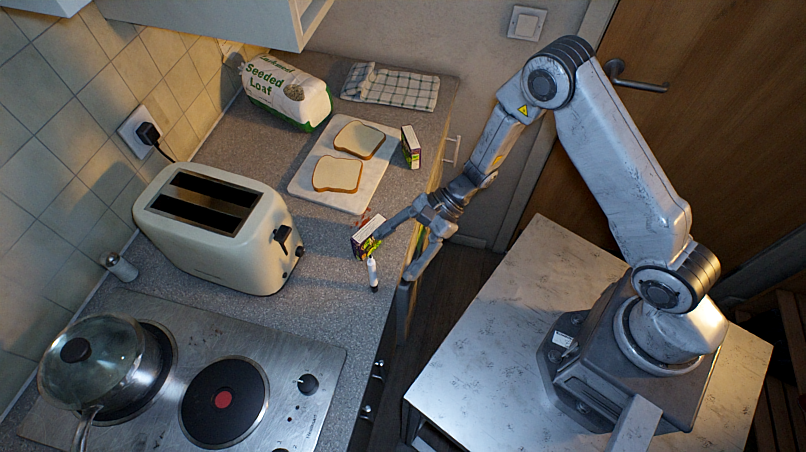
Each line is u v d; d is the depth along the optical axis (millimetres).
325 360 769
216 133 1084
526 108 518
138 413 713
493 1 1015
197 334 792
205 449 689
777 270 1561
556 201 1563
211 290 848
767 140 1133
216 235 695
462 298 1824
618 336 608
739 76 1012
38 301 732
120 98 801
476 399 776
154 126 857
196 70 986
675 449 736
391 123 1111
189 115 998
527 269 923
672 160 1270
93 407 657
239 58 1139
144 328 749
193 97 997
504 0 1006
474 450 731
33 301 723
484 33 1088
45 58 652
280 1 615
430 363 811
